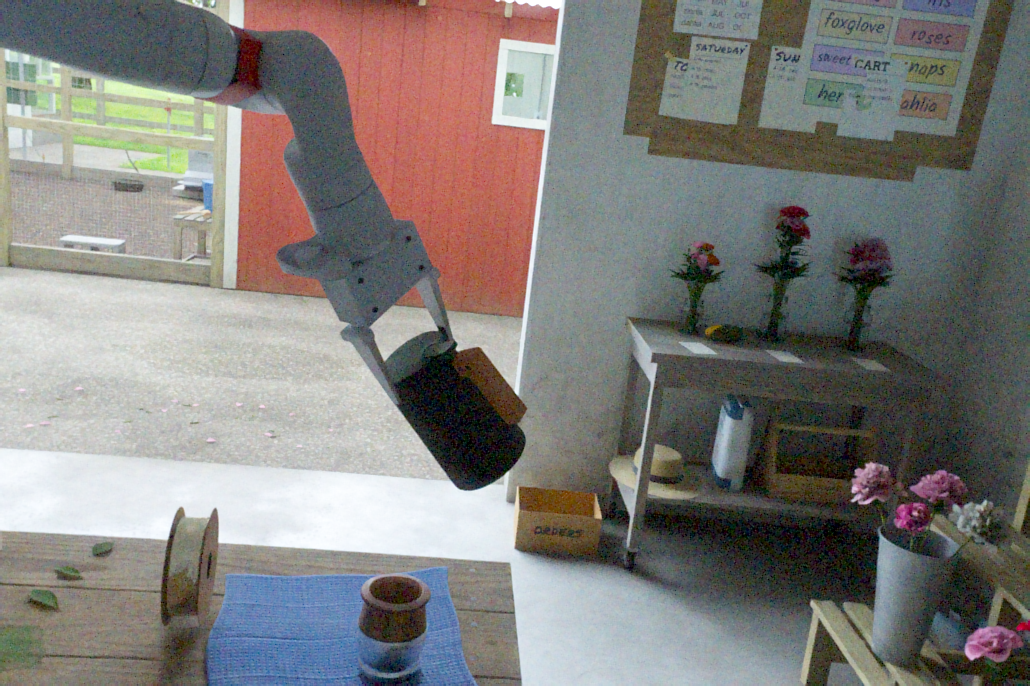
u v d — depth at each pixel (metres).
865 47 3.376
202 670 1.076
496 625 1.229
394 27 6.344
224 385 4.726
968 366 3.671
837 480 3.378
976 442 3.573
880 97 3.424
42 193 9.873
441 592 1.287
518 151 6.603
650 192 3.475
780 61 3.369
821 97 3.408
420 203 6.656
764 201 3.510
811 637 2.746
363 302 0.913
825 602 2.750
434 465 4.030
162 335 5.444
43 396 4.313
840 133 3.440
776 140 3.442
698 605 3.142
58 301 5.898
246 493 3.568
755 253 3.560
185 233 8.652
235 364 5.071
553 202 3.463
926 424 3.784
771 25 3.337
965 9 3.365
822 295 3.619
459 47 6.402
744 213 3.517
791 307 3.624
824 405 3.737
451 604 1.261
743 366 3.081
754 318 3.626
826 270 3.594
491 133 6.561
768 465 3.415
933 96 3.435
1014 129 3.499
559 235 3.496
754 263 3.570
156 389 4.560
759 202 3.510
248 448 3.986
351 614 1.214
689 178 3.471
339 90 0.823
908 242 3.585
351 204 0.871
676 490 3.331
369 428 4.368
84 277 6.578
